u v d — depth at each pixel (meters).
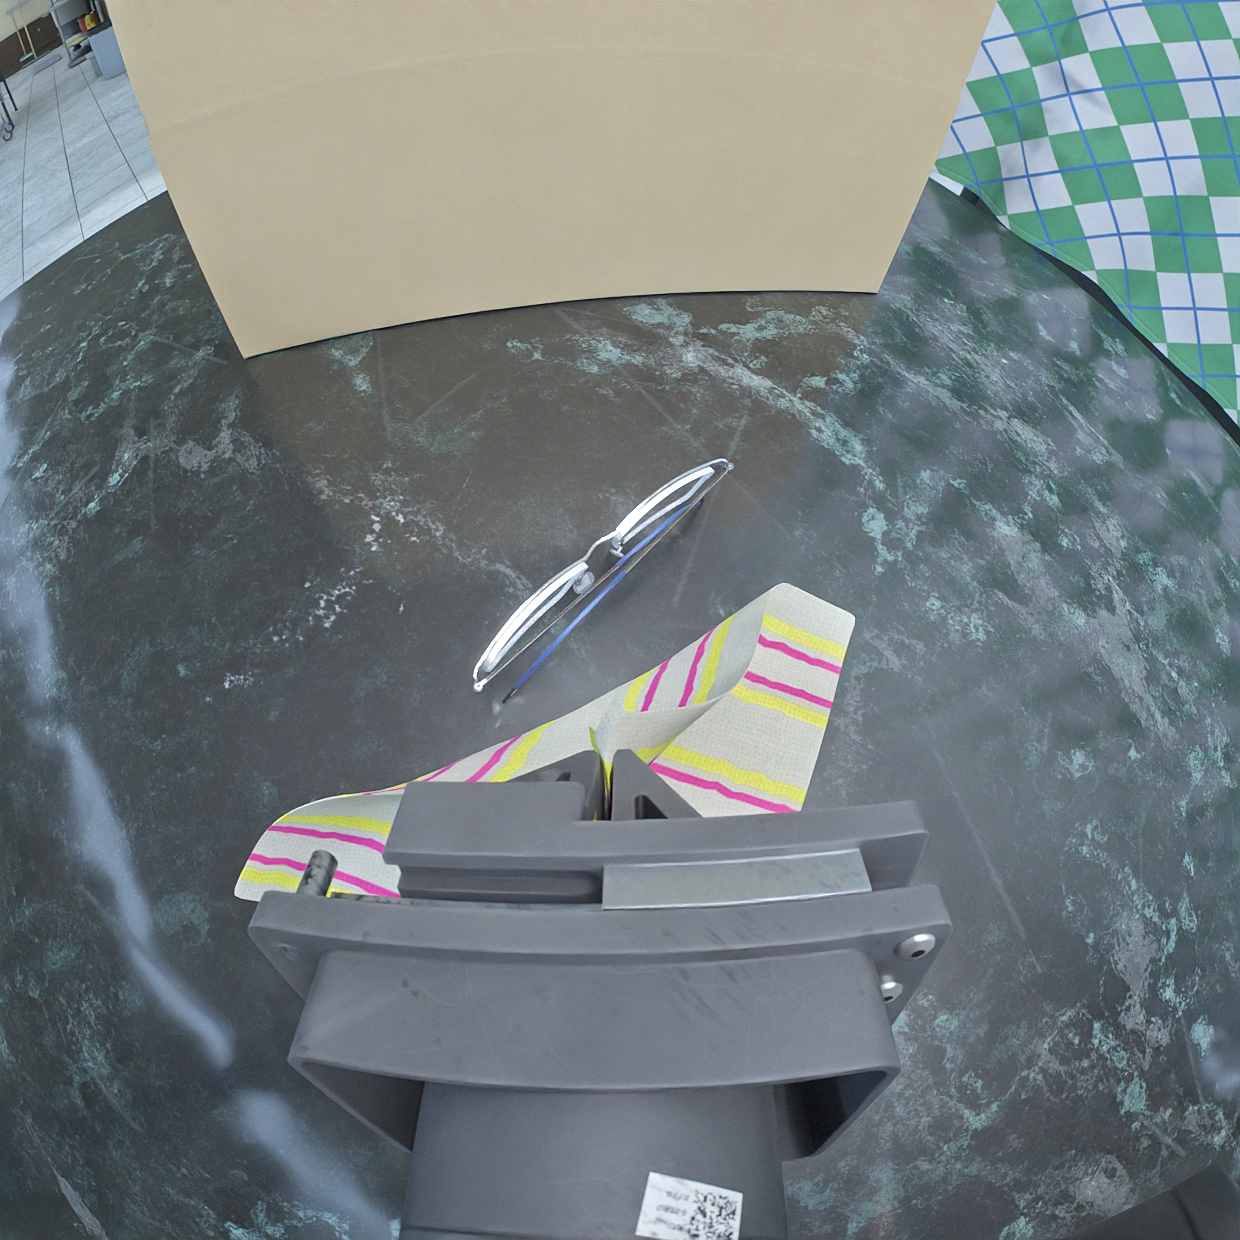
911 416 0.324
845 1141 0.180
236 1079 0.174
